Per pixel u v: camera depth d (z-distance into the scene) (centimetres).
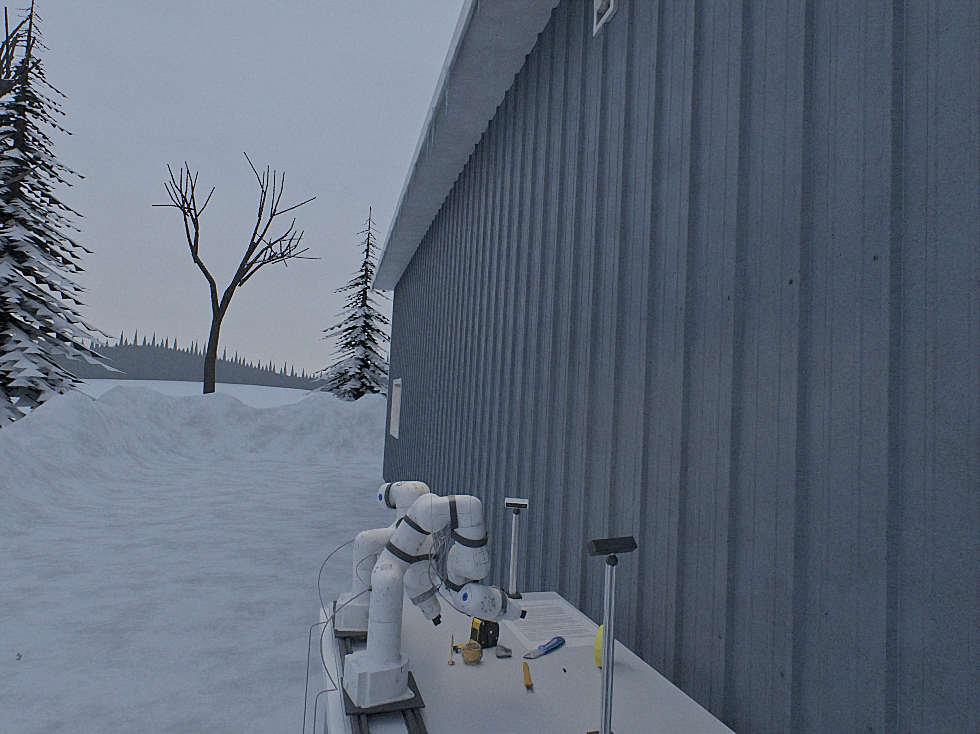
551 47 322.4
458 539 146.5
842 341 125.4
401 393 930.6
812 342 133.3
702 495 168.8
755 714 142.9
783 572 137.2
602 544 132.6
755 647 144.4
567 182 288.6
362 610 179.7
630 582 204.6
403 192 627.4
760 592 144.0
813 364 132.6
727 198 166.5
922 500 106.3
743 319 156.6
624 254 225.3
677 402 184.2
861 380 120.1
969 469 98.7
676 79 197.2
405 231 776.2
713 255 171.1
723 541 155.8
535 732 135.6
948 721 99.5
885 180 115.7
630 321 217.3
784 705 134.3
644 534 197.4
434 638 185.7
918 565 106.2
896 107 115.3
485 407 415.6
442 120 461.3
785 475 138.6
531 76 360.1
